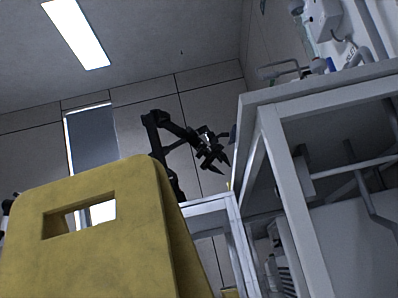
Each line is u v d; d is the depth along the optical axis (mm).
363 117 1013
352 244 1278
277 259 1503
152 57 4621
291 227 712
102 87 5016
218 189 4599
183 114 4911
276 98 756
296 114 761
